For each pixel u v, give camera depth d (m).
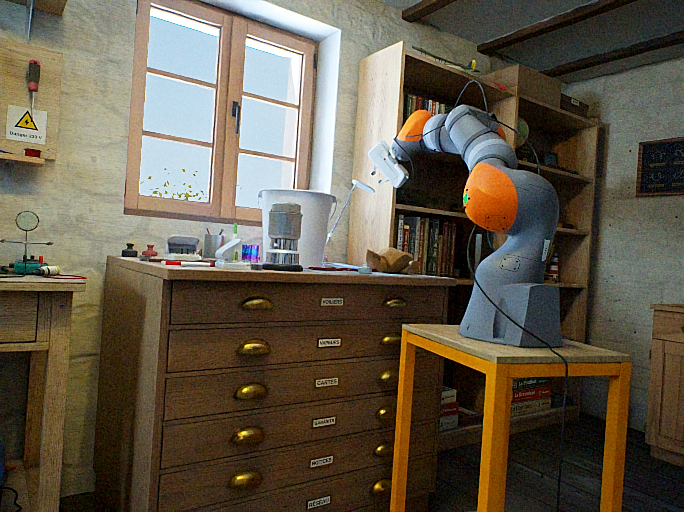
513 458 2.391
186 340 1.266
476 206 1.289
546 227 1.281
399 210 2.274
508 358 1.082
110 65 1.802
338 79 2.361
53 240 1.724
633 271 3.013
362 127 2.354
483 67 2.925
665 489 2.161
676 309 2.420
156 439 1.235
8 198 1.646
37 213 1.697
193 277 1.235
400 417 1.467
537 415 2.834
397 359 1.673
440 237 2.397
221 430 1.329
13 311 1.178
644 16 2.451
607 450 1.208
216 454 1.324
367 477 1.620
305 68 2.453
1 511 1.344
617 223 3.105
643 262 2.971
